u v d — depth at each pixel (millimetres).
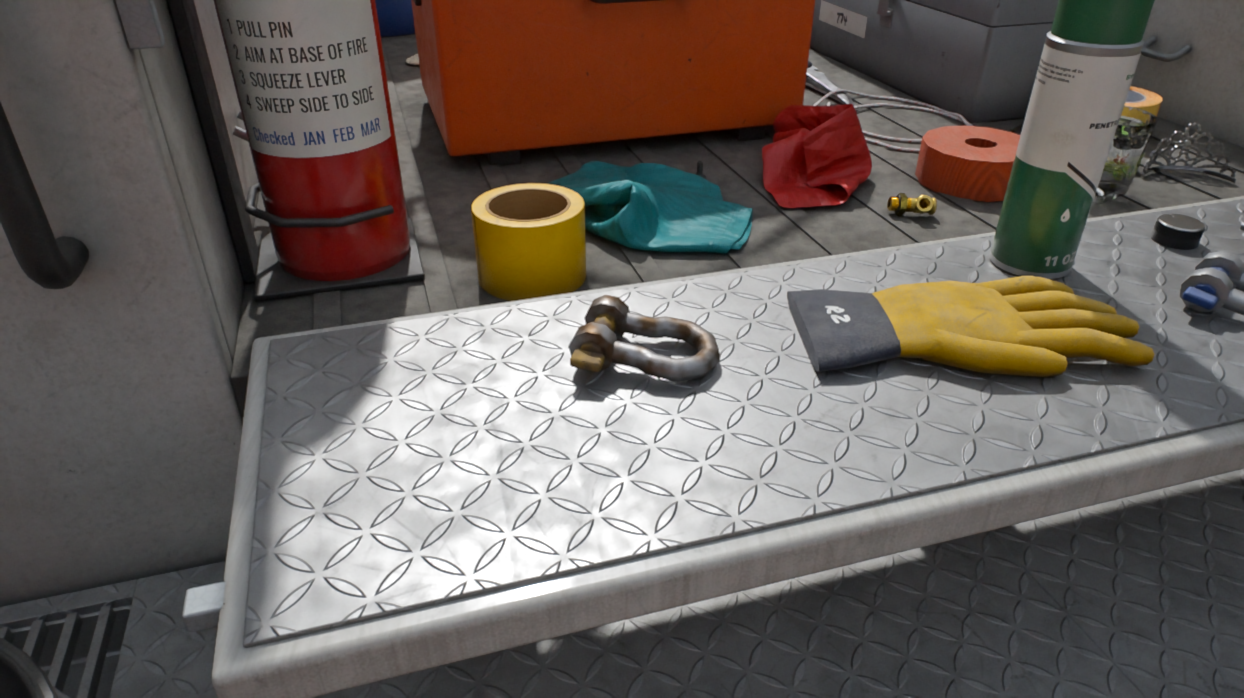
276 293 770
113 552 720
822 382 590
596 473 508
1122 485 529
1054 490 510
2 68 520
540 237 739
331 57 689
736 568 460
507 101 1021
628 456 522
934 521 491
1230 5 1119
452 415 557
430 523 473
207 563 755
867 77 1429
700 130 1115
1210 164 1034
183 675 648
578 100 1046
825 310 637
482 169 1053
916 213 944
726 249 848
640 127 1088
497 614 425
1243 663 658
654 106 1079
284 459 519
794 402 570
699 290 703
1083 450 527
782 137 1062
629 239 849
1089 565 743
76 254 569
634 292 700
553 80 1024
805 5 1068
